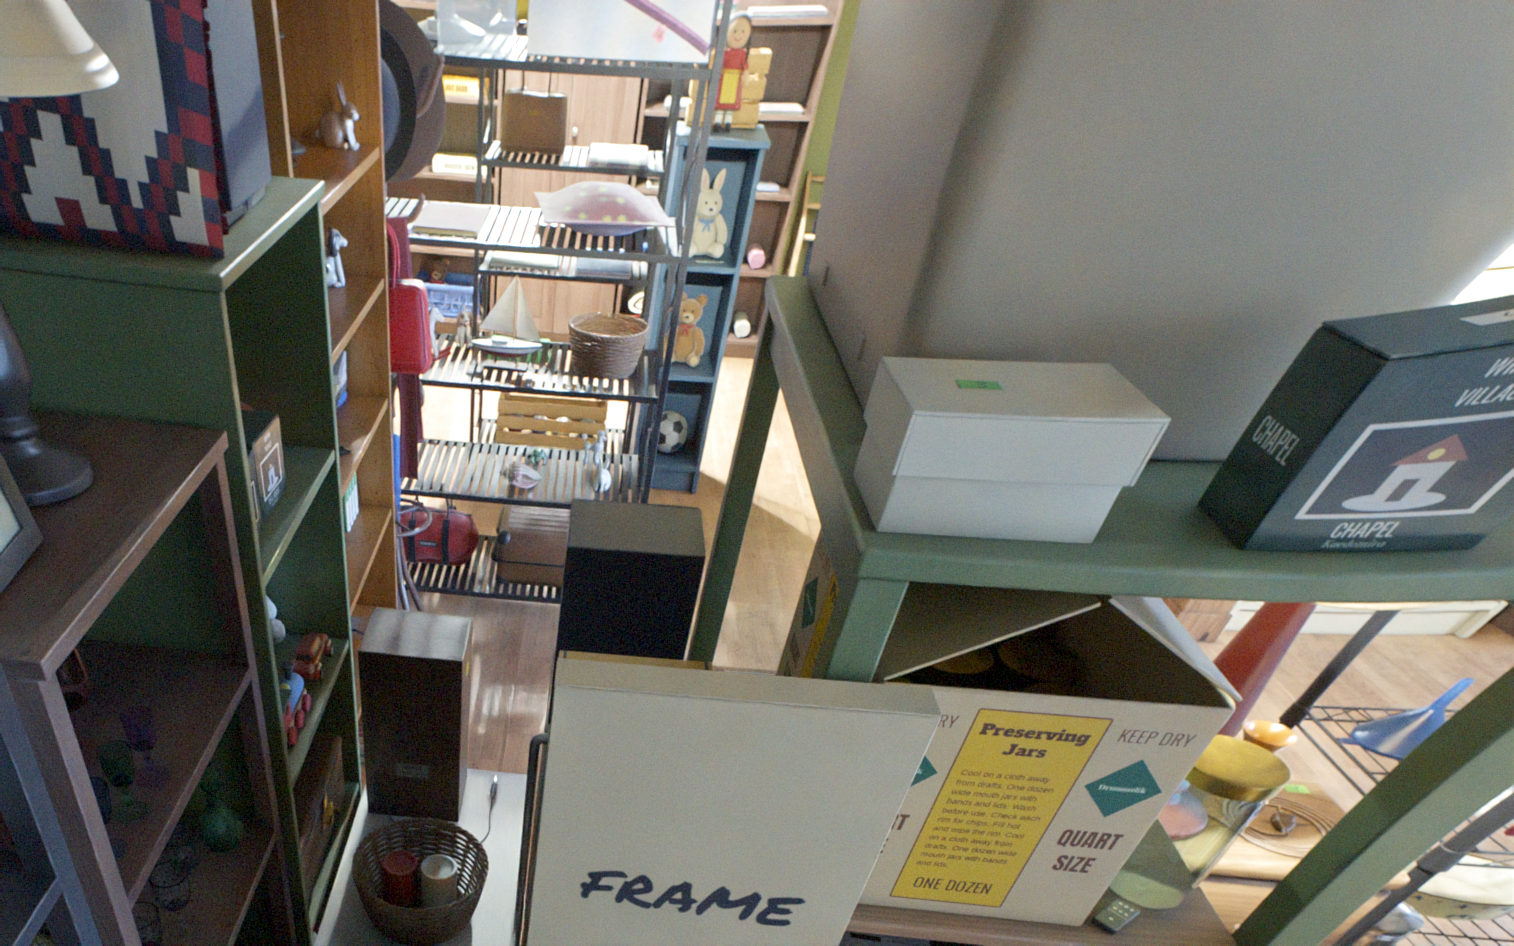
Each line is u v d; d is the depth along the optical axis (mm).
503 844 2044
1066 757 885
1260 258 786
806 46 5430
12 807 874
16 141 1123
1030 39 710
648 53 2631
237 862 1599
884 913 1025
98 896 1050
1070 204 764
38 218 1172
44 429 1207
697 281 4379
